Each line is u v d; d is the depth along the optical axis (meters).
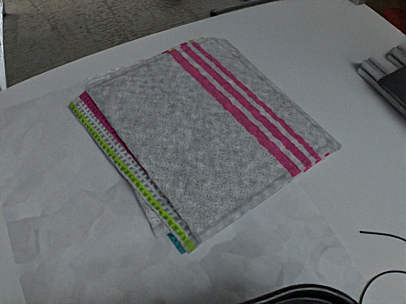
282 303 0.262
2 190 0.387
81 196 0.398
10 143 0.430
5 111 0.462
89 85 0.472
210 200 0.386
